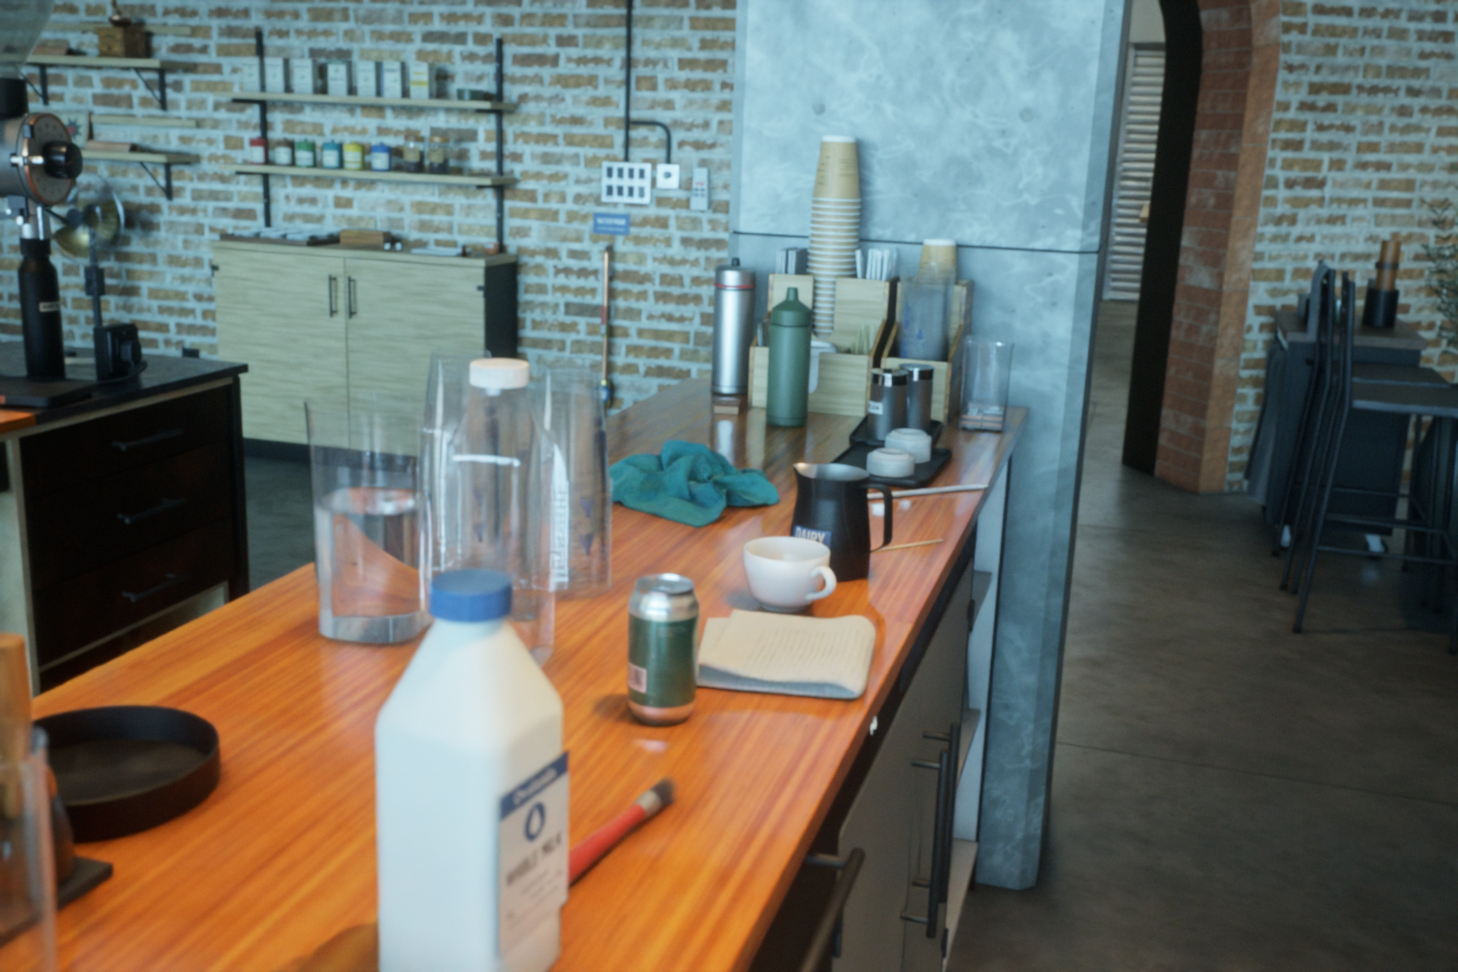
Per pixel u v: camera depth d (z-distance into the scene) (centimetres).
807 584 143.4
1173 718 368.3
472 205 575.5
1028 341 257.8
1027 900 278.5
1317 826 313.6
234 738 112.3
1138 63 1249.9
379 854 79.3
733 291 256.2
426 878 77.7
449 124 571.0
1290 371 505.9
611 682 126.0
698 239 551.0
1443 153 597.4
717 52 533.4
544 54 552.5
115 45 585.3
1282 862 297.4
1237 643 424.9
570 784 106.5
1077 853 297.4
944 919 226.5
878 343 246.6
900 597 151.7
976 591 251.3
